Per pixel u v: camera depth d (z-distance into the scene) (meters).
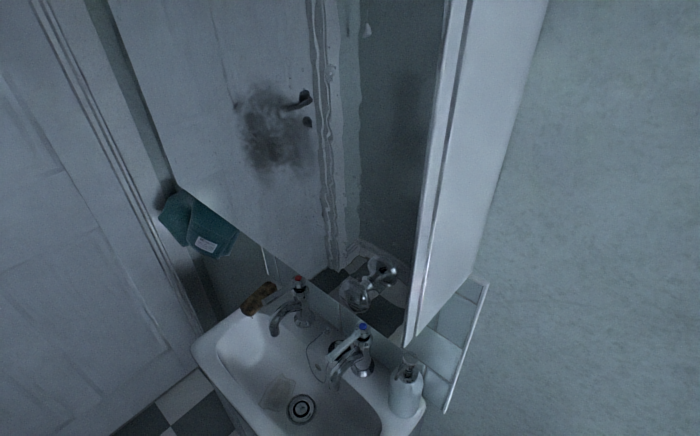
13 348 1.031
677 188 0.269
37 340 1.070
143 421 1.469
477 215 0.361
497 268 0.420
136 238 1.166
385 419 0.653
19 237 0.930
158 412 1.495
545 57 0.285
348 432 0.762
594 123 0.284
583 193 0.315
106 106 0.881
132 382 1.400
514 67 0.269
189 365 1.596
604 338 0.370
